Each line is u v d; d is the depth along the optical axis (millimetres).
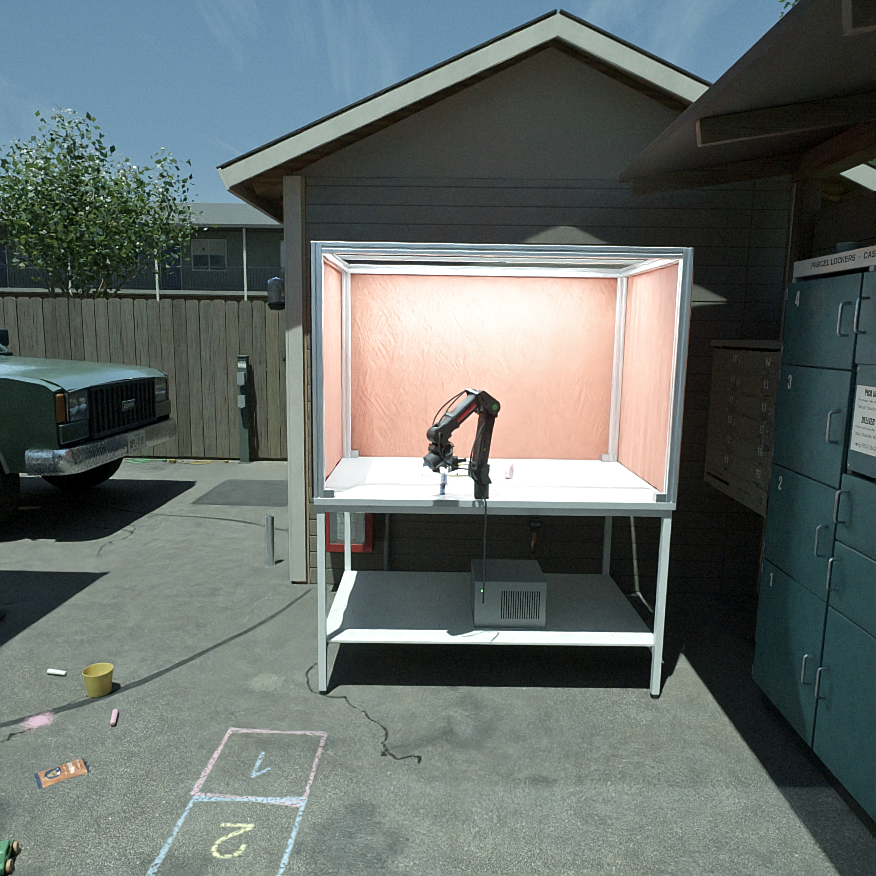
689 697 2870
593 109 3649
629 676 3039
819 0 1587
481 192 3724
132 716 2664
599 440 3607
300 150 3505
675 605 3849
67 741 2497
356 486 2914
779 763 2435
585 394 3567
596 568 4026
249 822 2101
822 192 3734
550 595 3357
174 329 7675
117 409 5354
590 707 2781
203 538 4940
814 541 2350
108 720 2634
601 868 1942
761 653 2739
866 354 2073
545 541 4010
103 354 7738
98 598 3817
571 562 4025
